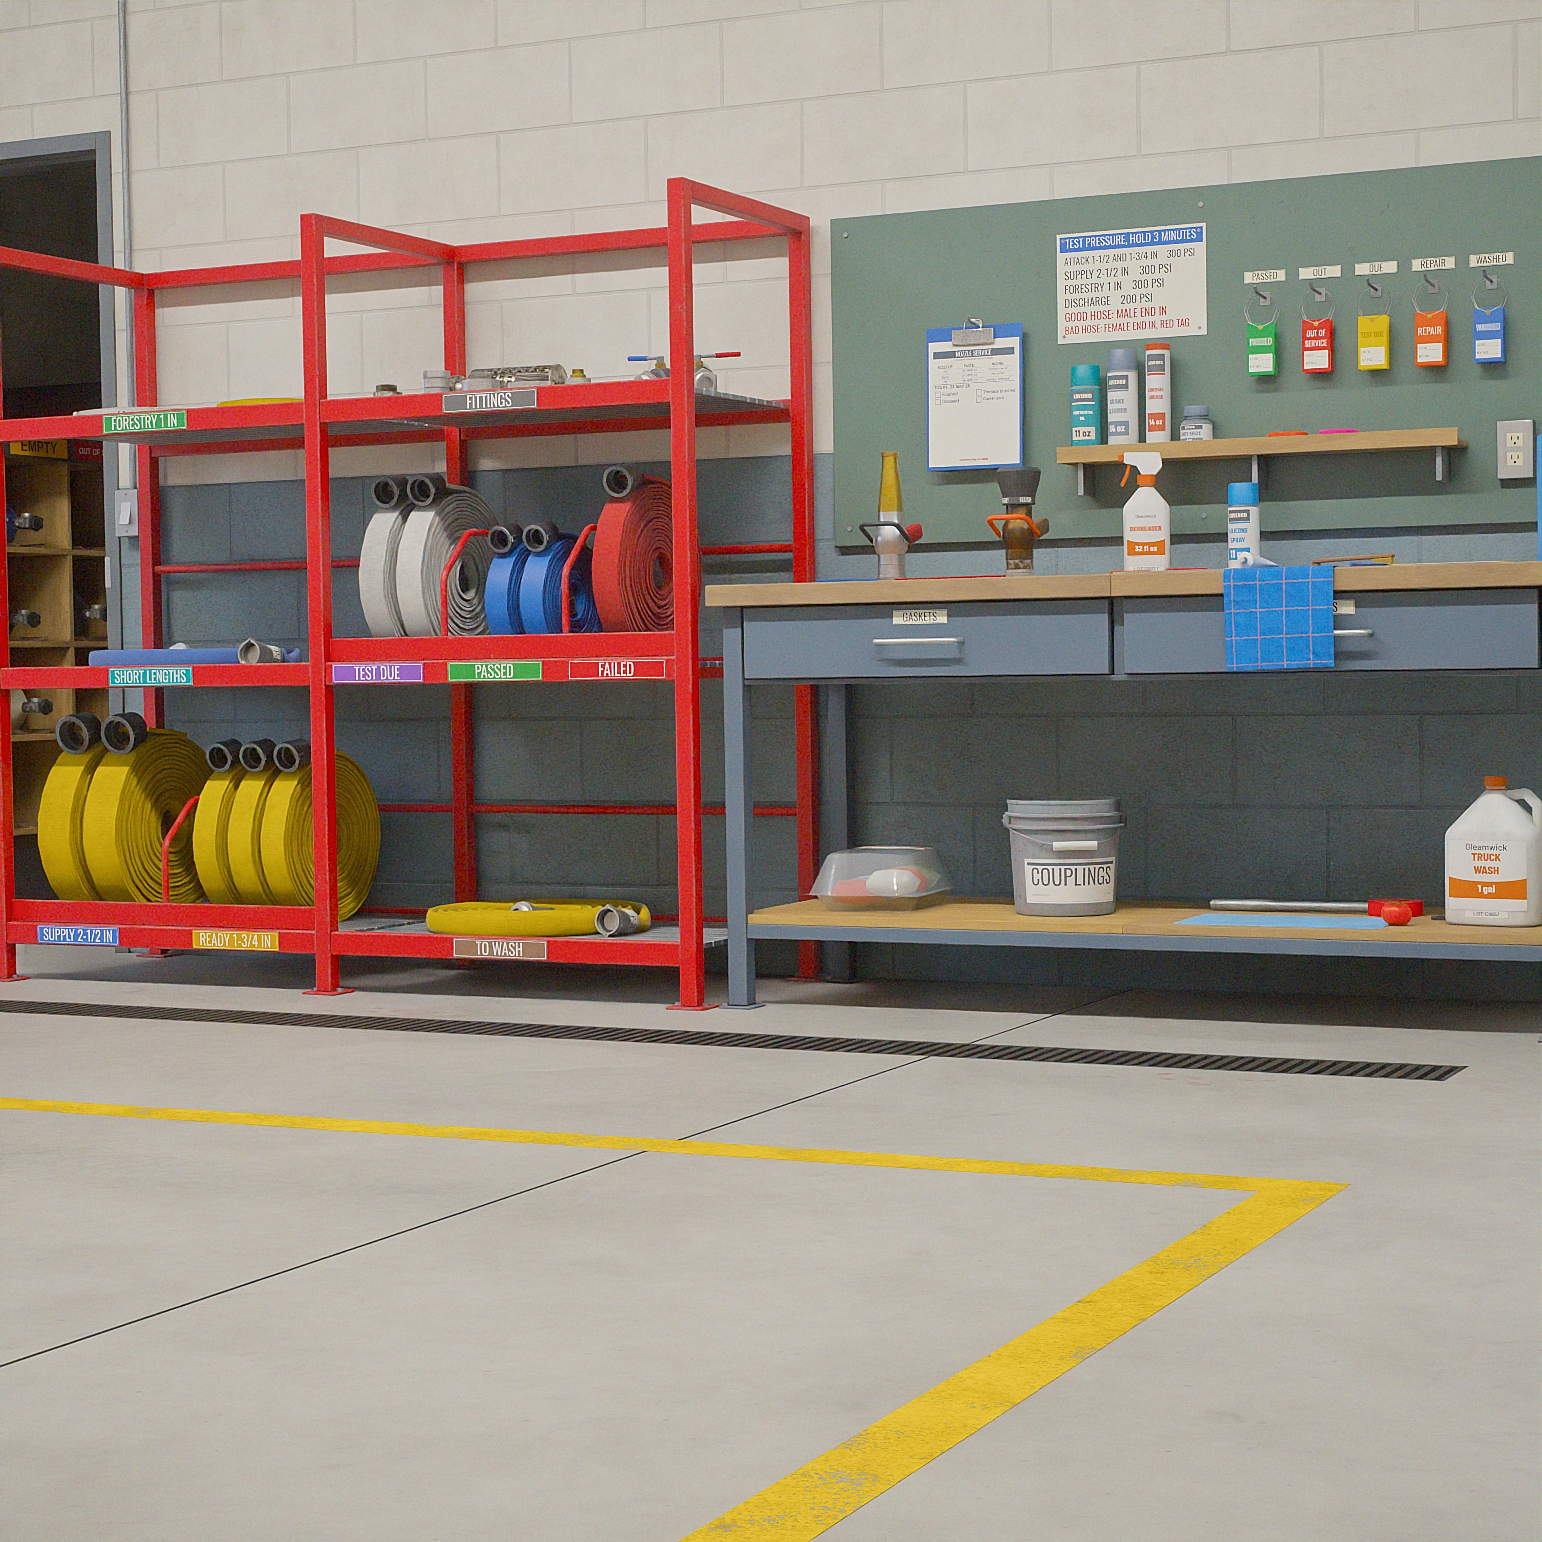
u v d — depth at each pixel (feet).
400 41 23.658
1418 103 20.116
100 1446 9.091
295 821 22.442
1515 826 18.550
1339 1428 9.074
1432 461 20.097
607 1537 8.054
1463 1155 13.980
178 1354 10.302
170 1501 8.474
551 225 23.117
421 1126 15.352
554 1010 20.480
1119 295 21.020
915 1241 12.103
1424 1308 10.721
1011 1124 15.122
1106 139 21.099
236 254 24.437
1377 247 20.205
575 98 22.979
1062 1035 18.680
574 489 23.120
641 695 22.930
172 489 24.816
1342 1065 17.134
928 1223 12.487
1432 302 20.055
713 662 20.905
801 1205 12.948
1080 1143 14.494
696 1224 12.546
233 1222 12.761
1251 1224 12.348
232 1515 8.323
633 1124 15.317
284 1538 8.094
